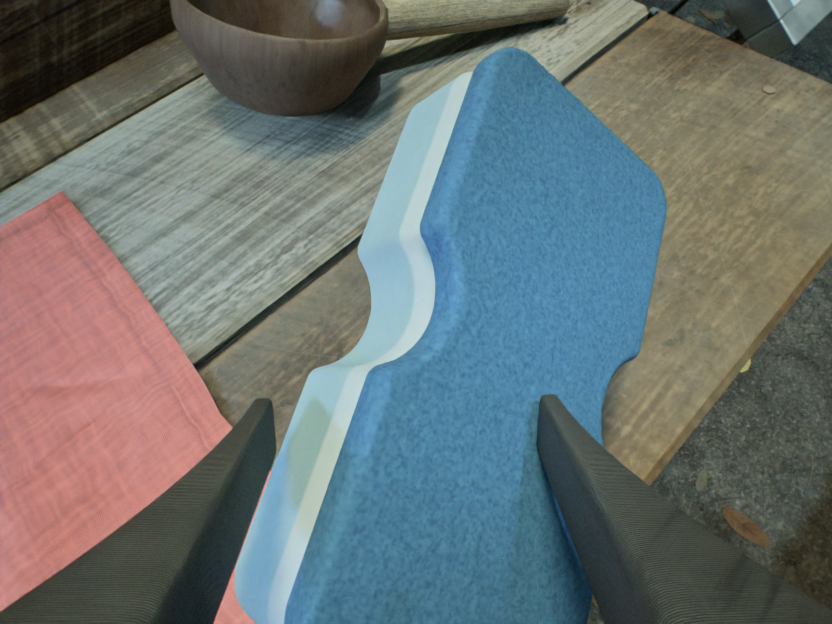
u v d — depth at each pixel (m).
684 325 0.231
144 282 0.255
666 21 0.337
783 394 1.034
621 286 0.153
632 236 0.158
